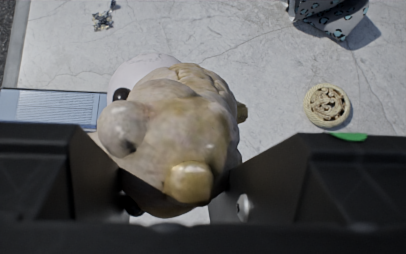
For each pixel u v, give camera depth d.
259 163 0.066
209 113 0.093
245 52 0.471
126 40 0.483
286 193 0.052
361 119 0.444
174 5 0.492
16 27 0.497
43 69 0.480
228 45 0.475
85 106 0.439
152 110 0.090
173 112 0.090
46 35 0.491
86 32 0.489
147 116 0.089
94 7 0.497
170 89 0.096
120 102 0.088
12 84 0.478
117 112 0.085
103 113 0.087
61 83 0.474
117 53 0.480
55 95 0.444
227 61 0.470
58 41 0.488
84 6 0.498
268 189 0.060
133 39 0.483
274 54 0.469
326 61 0.463
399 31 0.468
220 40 0.477
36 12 0.499
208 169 0.087
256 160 0.069
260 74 0.464
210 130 0.091
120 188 0.095
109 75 0.473
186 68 0.153
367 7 0.437
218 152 0.092
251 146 0.444
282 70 0.463
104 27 0.488
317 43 0.469
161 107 0.091
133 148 0.087
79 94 0.442
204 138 0.090
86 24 0.491
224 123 0.095
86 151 0.051
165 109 0.091
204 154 0.089
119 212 0.095
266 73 0.464
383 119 0.443
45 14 0.498
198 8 0.489
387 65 0.458
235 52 0.472
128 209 0.104
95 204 0.059
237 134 0.098
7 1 1.355
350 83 0.455
